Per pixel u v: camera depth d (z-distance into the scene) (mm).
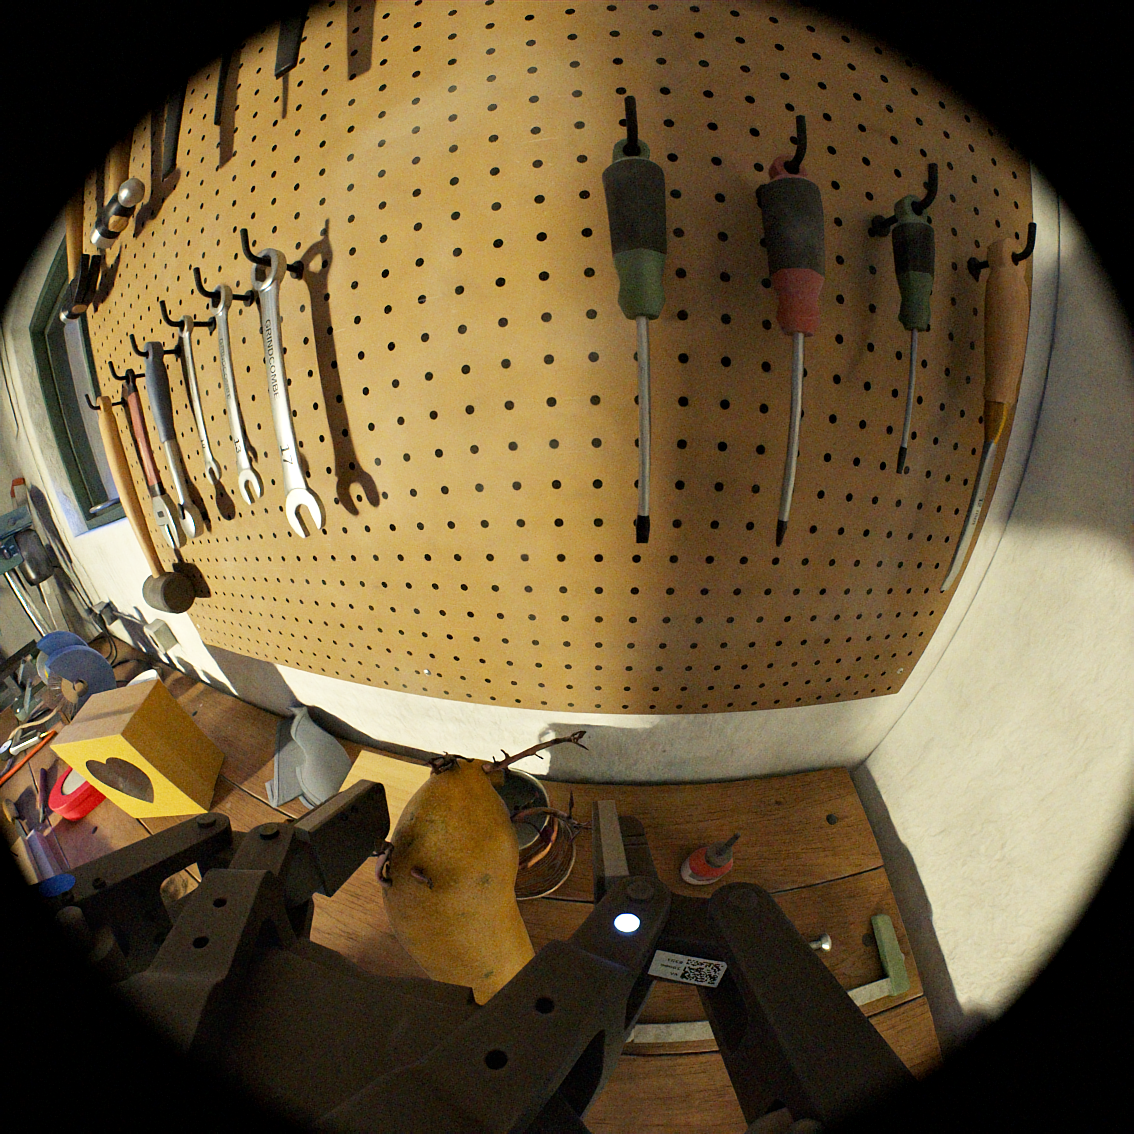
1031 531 148
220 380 185
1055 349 87
